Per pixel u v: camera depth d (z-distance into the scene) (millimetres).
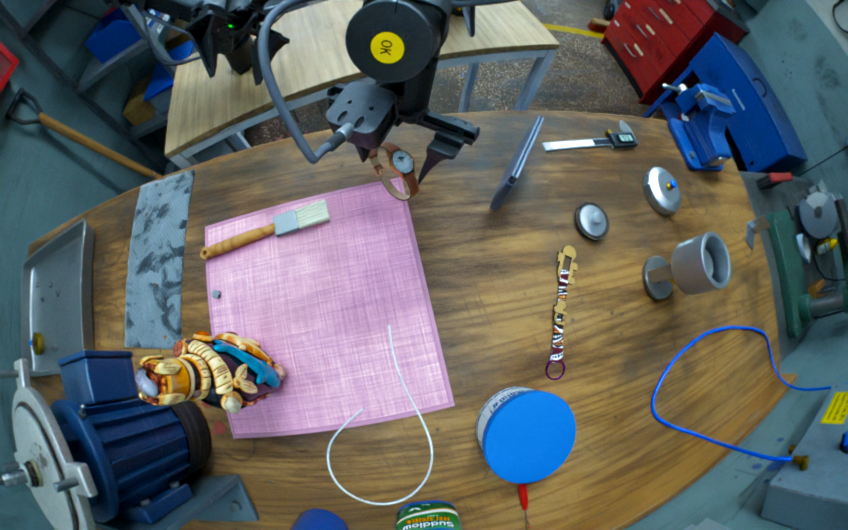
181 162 446
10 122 238
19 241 348
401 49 172
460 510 335
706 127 421
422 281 397
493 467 293
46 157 434
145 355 355
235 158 432
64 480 77
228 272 387
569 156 457
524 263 413
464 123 303
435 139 298
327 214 399
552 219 430
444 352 383
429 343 381
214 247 376
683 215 450
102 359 211
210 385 223
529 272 411
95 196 706
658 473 345
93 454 134
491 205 406
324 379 364
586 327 397
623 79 1698
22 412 86
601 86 1652
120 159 730
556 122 471
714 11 725
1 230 271
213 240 396
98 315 359
